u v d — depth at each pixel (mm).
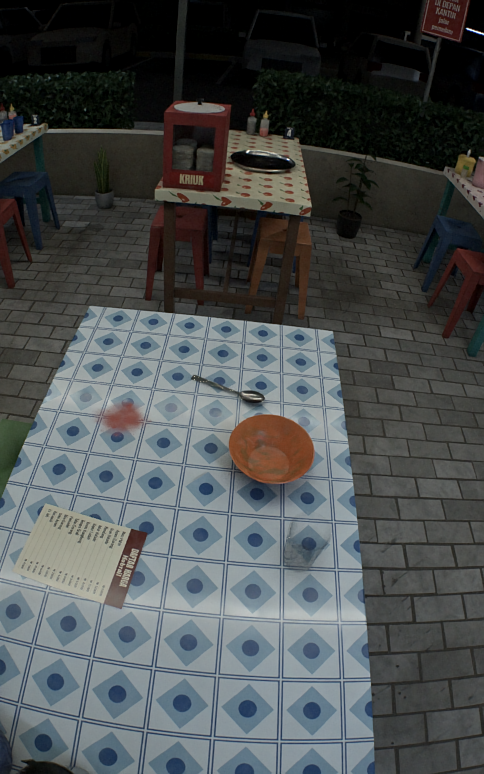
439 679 1256
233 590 741
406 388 2269
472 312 2861
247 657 658
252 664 650
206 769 522
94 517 811
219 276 2841
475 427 2118
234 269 2920
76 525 792
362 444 1978
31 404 1940
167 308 2414
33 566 720
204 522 832
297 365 1176
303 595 745
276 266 3003
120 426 973
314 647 678
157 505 847
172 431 981
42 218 3196
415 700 1204
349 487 920
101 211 3403
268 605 727
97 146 3323
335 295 2816
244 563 780
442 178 3360
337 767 534
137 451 932
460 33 2805
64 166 3432
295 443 947
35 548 746
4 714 531
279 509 869
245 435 945
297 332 1275
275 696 614
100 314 1248
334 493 907
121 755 521
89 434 949
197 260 2421
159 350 1164
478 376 2405
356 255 3255
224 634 683
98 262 2843
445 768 1033
